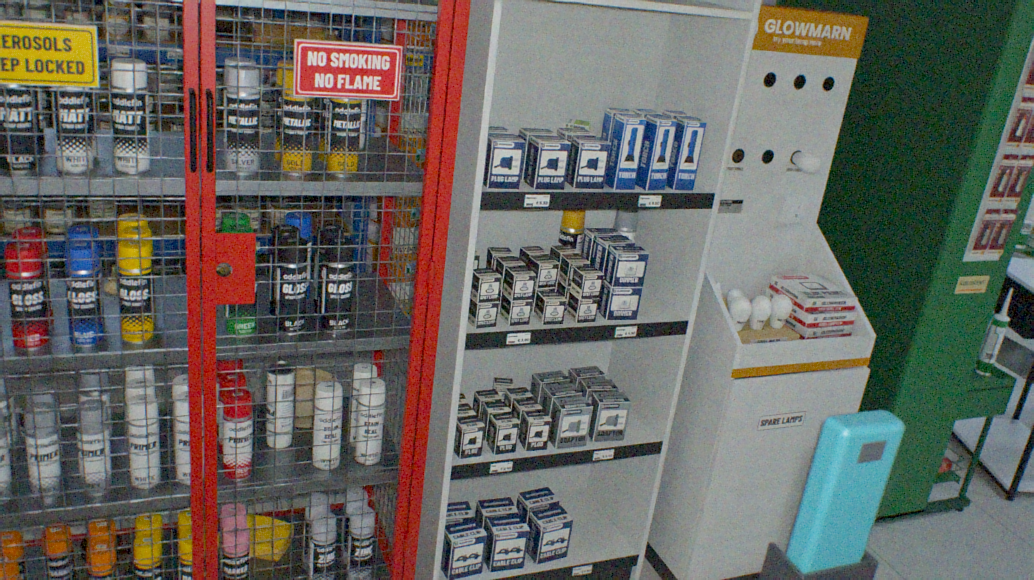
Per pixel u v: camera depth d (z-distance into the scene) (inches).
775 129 98.28
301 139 71.76
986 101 99.24
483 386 102.13
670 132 83.39
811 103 98.73
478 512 99.43
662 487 104.82
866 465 27.22
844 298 97.63
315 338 78.10
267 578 91.20
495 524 96.32
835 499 27.30
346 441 89.65
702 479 97.25
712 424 95.19
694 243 90.25
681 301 92.79
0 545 79.01
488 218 94.05
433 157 73.30
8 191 63.92
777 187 101.53
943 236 105.44
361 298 87.14
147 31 123.61
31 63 60.08
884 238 113.74
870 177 115.53
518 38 87.60
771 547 29.10
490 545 96.21
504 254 88.36
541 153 79.24
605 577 103.02
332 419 80.05
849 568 28.49
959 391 116.64
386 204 91.00
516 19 86.77
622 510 105.82
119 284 71.59
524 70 89.12
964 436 145.08
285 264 72.94
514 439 90.84
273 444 86.70
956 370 114.71
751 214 101.65
